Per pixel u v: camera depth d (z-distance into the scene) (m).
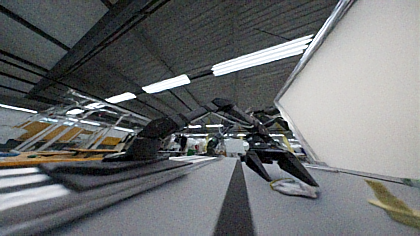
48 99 4.049
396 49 0.286
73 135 2.897
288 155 0.215
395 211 0.084
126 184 0.099
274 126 13.227
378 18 0.311
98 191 0.079
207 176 0.196
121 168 0.104
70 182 0.073
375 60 0.329
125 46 3.689
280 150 0.231
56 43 1.527
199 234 0.061
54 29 1.395
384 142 0.336
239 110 0.368
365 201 0.122
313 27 2.855
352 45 0.383
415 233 0.072
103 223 0.065
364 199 0.128
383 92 0.322
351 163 0.445
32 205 0.054
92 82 5.973
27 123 2.275
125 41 3.535
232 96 6.640
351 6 0.369
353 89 0.399
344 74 0.423
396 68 0.291
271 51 1.252
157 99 7.306
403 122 0.292
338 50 0.432
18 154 0.606
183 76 1.804
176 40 3.365
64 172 0.090
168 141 2.756
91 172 0.091
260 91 5.950
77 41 1.542
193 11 2.661
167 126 0.205
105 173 0.092
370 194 0.148
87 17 1.241
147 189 0.121
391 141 0.320
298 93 0.726
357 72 0.379
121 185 0.095
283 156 0.223
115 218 0.070
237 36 2.926
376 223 0.081
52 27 1.372
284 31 2.986
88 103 5.717
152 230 0.062
